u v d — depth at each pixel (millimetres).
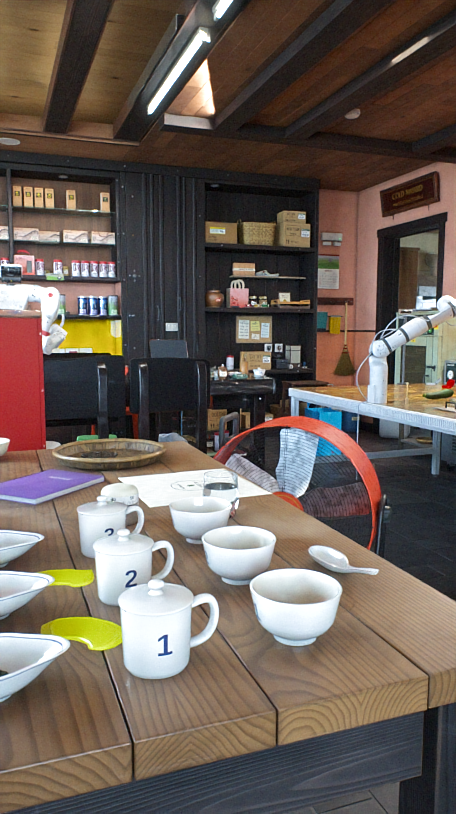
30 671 542
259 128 4618
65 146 5169
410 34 3210
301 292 6685
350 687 570
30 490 1225
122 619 590
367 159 5557
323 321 6807
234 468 2430
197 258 5963
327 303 6863
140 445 1675
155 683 576
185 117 4426
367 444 6049
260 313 6612
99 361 3112
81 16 3084
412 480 4594
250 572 779
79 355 4816
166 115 4380
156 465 1508
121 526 900
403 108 4279
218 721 520
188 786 583
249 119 4504
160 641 575
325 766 633
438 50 3230
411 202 5946
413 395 3758
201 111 4340
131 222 5717
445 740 654
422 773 678
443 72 3682
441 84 3862
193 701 548
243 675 589
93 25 3175
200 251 5965
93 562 876
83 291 5990
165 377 3243
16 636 596
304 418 2409
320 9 2962
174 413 6056
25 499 1176
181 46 3408
